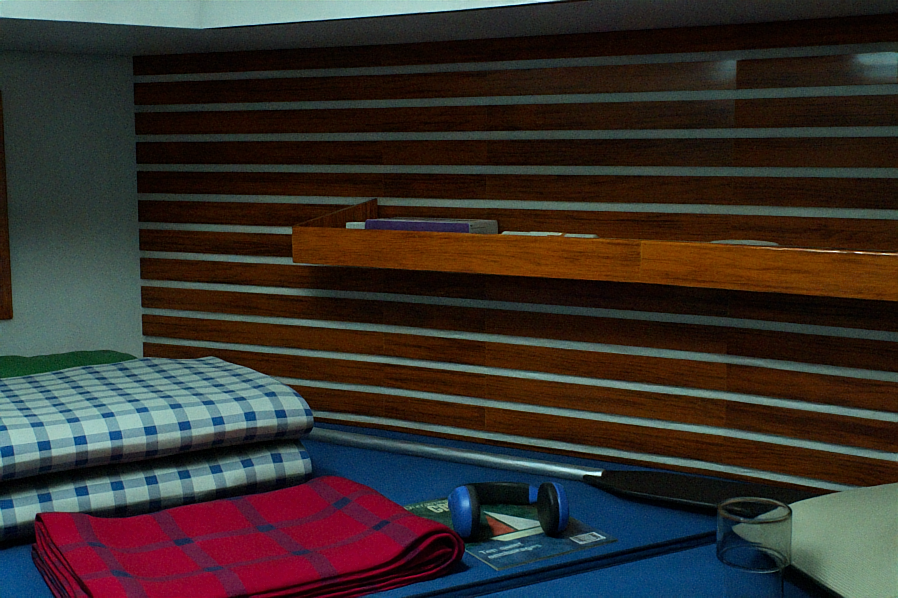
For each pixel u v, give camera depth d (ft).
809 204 5.954
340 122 7.391
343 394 7.630
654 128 6.371
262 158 7.678
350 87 7.329
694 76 6.225
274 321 7.815
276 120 7.596
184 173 7.967
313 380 7.737
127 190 8.127
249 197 7.780
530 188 6.795
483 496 5.697
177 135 7.973
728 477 6.385
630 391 6.625
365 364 7.530
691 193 6.308
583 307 6.730
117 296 8.179
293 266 7.677
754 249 5.556
